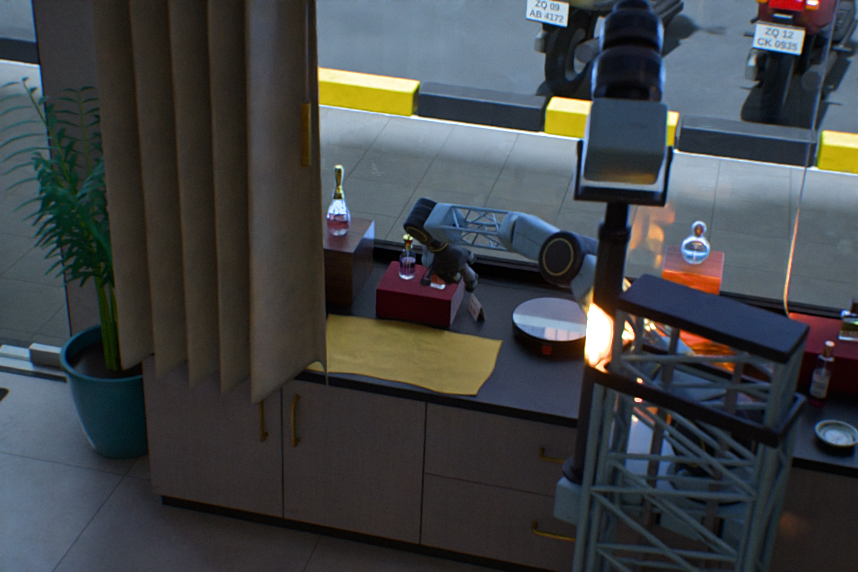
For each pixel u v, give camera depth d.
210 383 3.231
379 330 3.309
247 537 3.439
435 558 3.399
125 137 2.814
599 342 2.335
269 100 2.660
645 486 2.332
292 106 2.749
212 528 3.464
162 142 2.794
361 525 3.333
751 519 2.232
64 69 3.544
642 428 2.641
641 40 2.224
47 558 3.341
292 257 2.909
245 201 2.840
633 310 2.188
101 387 3.527
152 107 2.732
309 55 2.763
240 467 3.337
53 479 3.617
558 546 3.215
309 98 2.805
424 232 3.023
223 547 3.401
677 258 3.209
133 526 3.459
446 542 3.294
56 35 3.501
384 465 3.225
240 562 3.354
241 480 3.357
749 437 2.144
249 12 2.524
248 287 2.946
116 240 2.894
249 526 3.477
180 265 2.977
